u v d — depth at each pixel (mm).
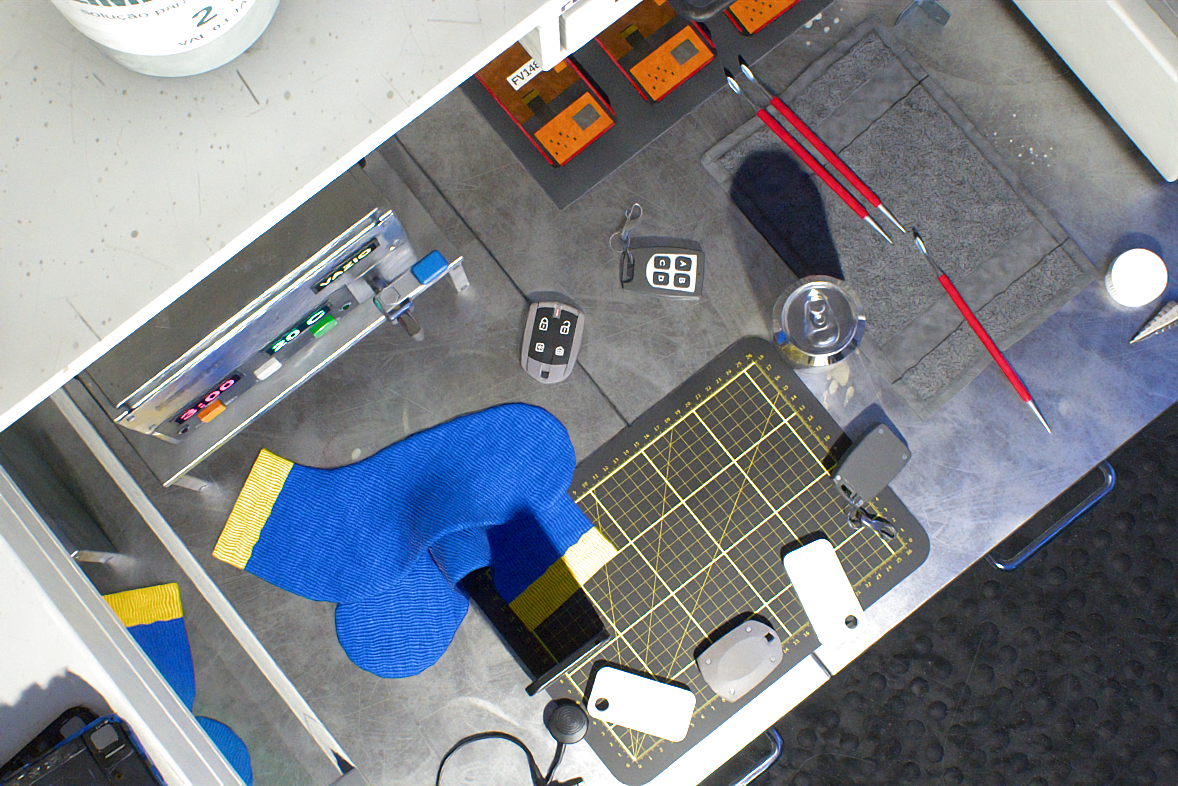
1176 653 2239
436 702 1398
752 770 1481
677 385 1425
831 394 1424
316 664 1401
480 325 1430
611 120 1424
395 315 1255
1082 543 2255
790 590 1404
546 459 1414
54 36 870
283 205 861
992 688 2235
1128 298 1414
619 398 1424
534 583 1402
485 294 1433
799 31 1457
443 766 1389
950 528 1412
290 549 1407
